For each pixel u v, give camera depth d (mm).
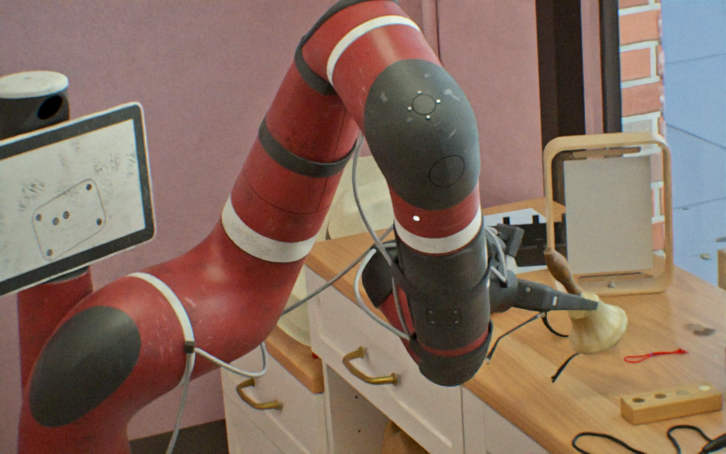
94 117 2088
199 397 4121
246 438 3770
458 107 1847
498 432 2604
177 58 3903
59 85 2031
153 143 3930
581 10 3368
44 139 2041
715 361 2627
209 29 3913
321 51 1937
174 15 3876
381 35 1897
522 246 3125
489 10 3594
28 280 2055
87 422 2063
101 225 2120
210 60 3931
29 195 2038
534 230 3120
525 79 3508
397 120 1837
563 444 2415
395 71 1863
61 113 2059
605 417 2476
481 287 2034
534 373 2630
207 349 2105
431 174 1850
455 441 2751
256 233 2094
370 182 3392
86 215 2101
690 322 2769
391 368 2958
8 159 2010
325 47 1931
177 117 3936
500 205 3352
